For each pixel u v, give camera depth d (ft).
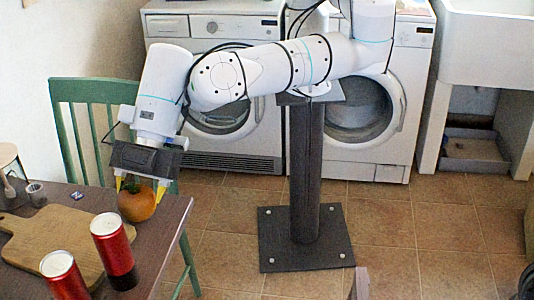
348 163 7.160
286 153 7.223
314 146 5.324
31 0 4.621
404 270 5.842
